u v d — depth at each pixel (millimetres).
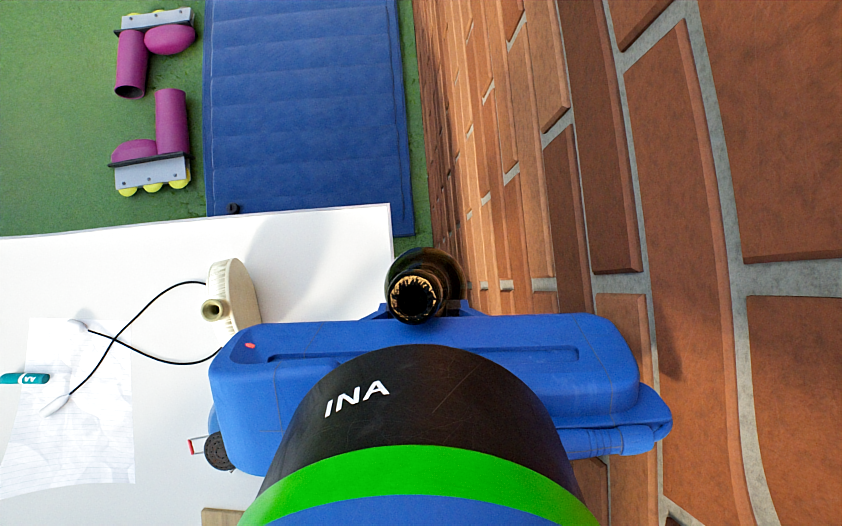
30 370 600
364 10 1361
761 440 139
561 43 294
